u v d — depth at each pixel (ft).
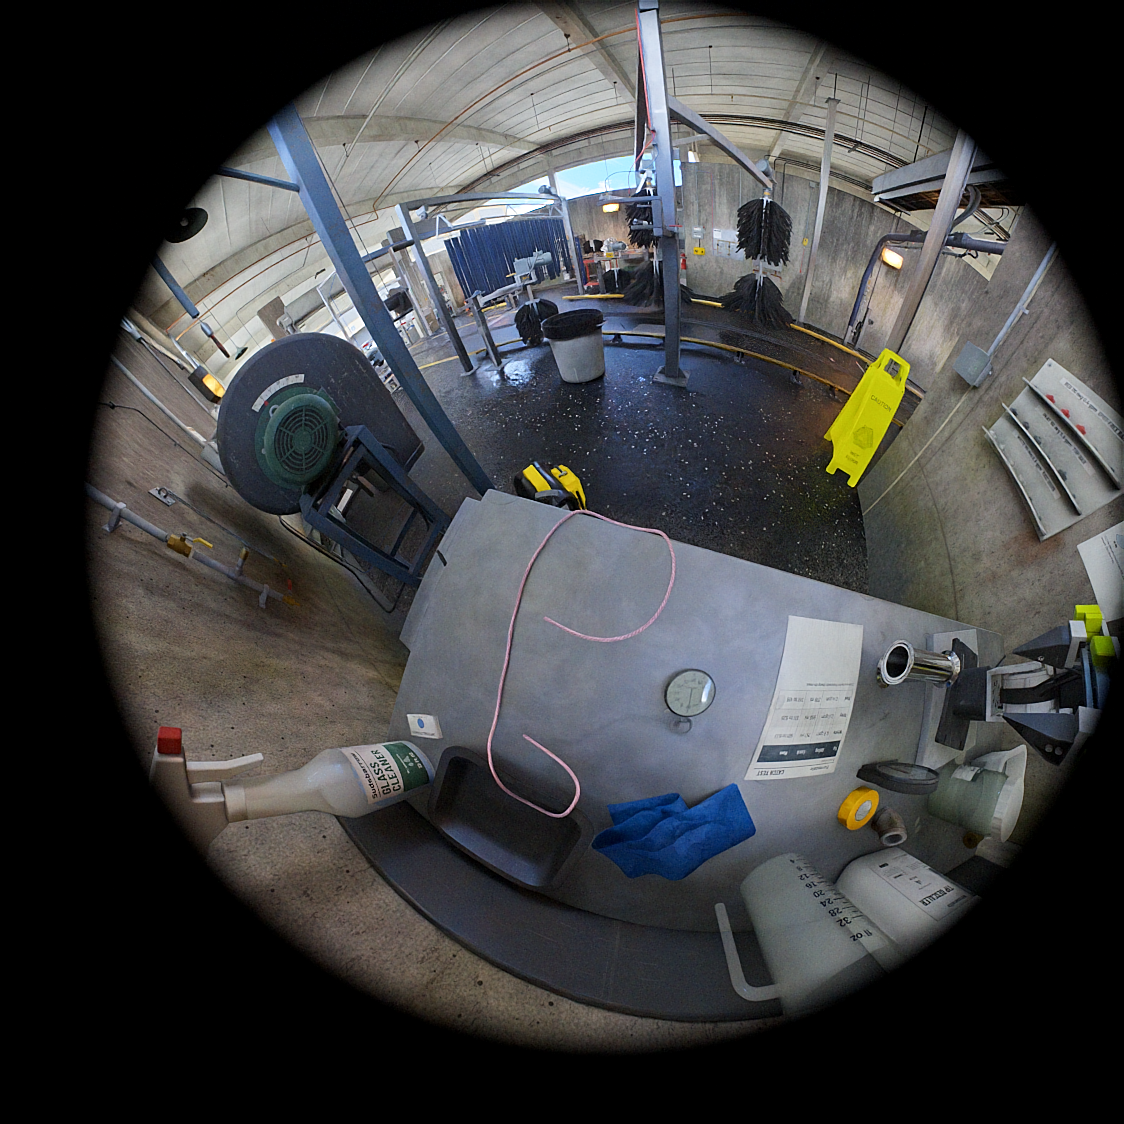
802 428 5.025
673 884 0.253
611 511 4.476
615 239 12.159
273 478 1.186
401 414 3.204
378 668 1.600
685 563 0.940
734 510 4.206
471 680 0.796
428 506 3.265
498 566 1.021
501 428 6.048
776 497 4.218
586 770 0.607
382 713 1.048
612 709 0.722
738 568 0.900
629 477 4.772
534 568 1.000
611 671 0.789
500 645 0.863
